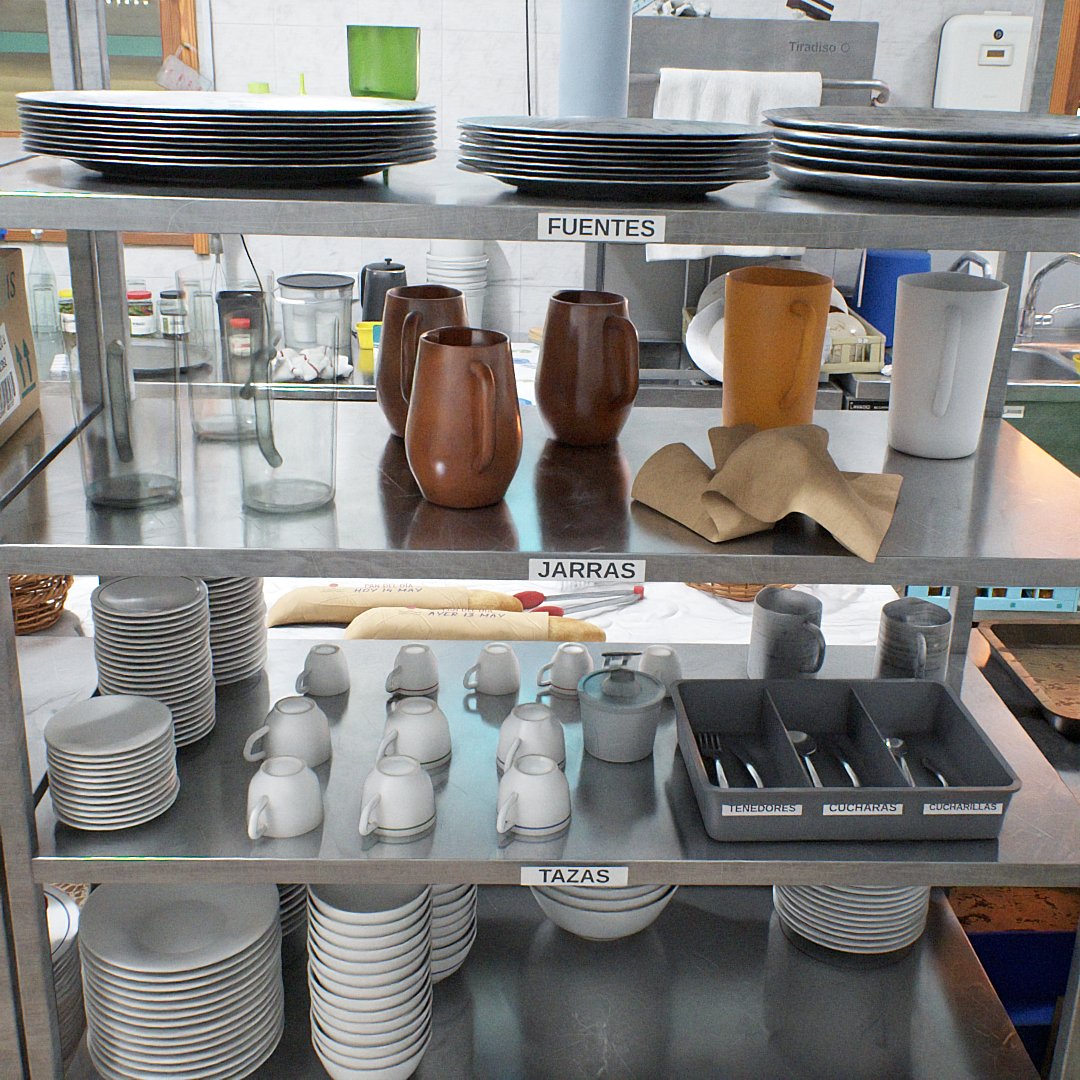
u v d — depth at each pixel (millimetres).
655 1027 1726
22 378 1656
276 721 1582
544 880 1430
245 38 4132
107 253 1703
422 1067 1649
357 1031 1536
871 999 1787
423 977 1557
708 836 1477
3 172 1323
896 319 1620
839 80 3428
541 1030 1715
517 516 1401
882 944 1844
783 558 1320
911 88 4246
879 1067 1671
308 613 2129
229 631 1728
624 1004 1764
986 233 1219
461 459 1377
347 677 1774
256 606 1761
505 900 1965
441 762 1601
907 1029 1736
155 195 1194
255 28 4123
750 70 3481
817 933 1861
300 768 1474
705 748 1649
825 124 1305
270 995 1597
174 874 1419
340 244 4351
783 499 1354
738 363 1606
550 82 4204
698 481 1403
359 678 1807
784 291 1551
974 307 1555
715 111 3432
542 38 4160
